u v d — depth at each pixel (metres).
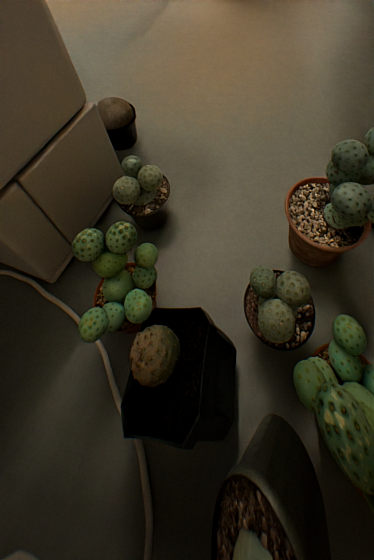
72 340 0.468
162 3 1.227
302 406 0.412
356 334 0.341
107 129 0.651
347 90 0.815
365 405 0.310
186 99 0.825
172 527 0.379
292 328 0.354
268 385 0.423
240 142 0.711
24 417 0.430
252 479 0.313
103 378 0.438
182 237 0.563
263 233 0.561
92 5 1.244
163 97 0.835
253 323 0.401
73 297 0.506
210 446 0.397
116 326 0.393
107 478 0.396
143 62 0.953
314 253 0.470
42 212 0.446
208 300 0.491
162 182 0.555
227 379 0.383
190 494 0.385
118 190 0.483
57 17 1.187
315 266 0.510
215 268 0.524
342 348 0.348
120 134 0.669
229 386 0.383
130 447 0.403
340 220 0.421
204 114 0.781
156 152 0.703
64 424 0.420
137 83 0.883
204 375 0.337
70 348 0.462
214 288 0.503
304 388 0.322
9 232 0.400
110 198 0.599
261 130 0.733
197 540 0.375
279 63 0.914
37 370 0.453
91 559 0.379
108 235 0.389
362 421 0.276
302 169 0.651
